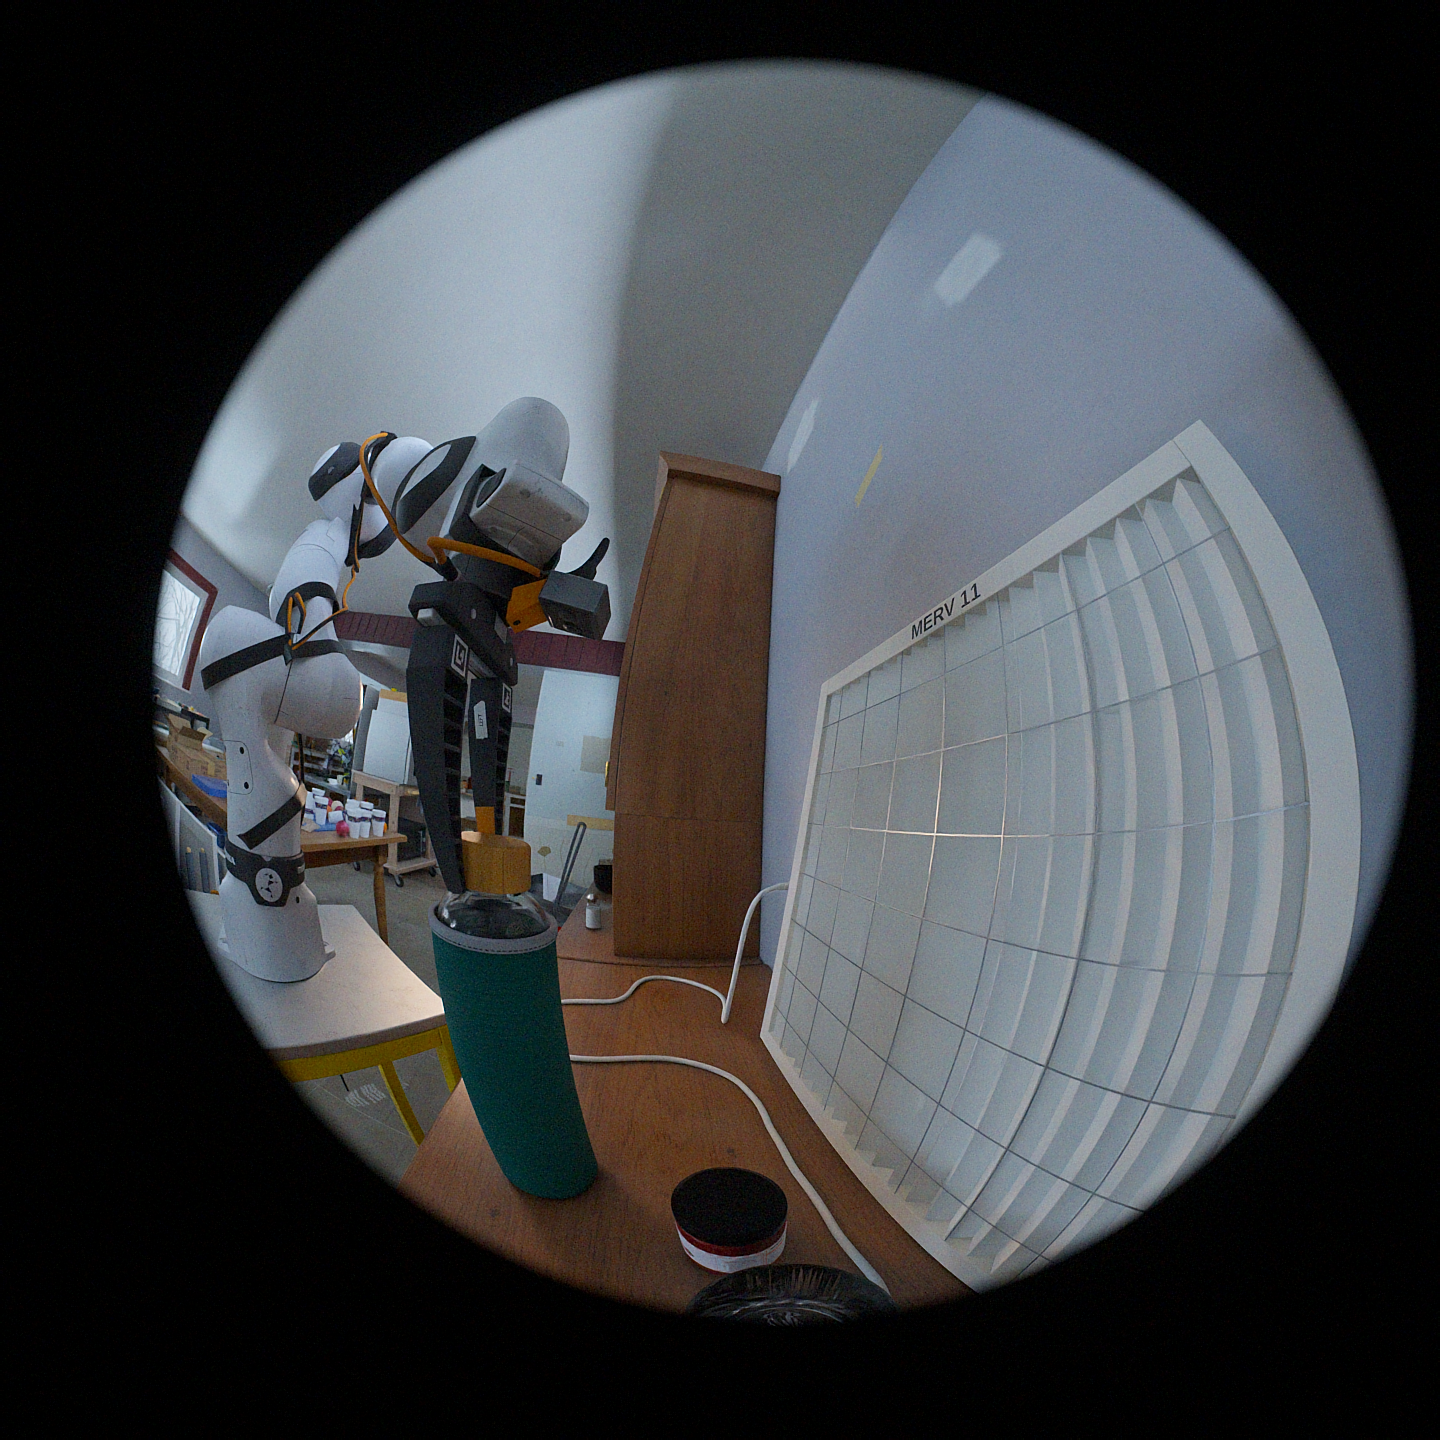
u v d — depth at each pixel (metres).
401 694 2.183
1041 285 0.151
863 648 0.458
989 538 0.267
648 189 0.284
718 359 0.866
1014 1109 0.088
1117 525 0.143
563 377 0.830
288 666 0.148
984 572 0.273
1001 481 0.251
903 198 0.319
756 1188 0.081
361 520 0.276
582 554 1.836
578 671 2.812
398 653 2.371
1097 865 0.122
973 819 0.214
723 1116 0.197
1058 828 0.150
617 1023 0.336
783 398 1.023
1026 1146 0.063
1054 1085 0.079
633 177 0.236
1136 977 0.080
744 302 0.675
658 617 0.795
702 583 0.853
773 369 0.910
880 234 0.440
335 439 0.568
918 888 0.239
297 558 0.172
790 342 0.812
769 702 0.816
